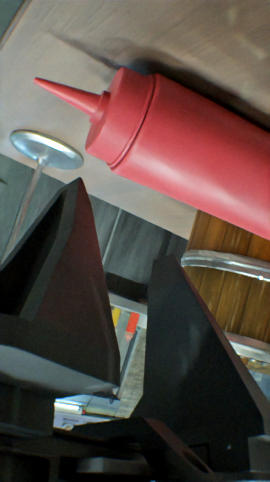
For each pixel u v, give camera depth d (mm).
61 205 130
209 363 141
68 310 73
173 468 91
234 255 304
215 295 305
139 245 3065
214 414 133
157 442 97
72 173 405
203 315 149
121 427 106
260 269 294
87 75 214
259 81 174
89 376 68
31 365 64
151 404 149
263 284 293
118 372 75
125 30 167
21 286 114
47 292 71
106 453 99
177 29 157
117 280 2974
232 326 292
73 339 68
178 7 144
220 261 309
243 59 162
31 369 66
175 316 157
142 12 152
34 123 304
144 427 101
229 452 124
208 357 142
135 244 3047
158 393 149
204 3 138
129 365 5258
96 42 182
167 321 158
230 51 160
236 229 312
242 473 119
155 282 169
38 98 259
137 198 423
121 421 107
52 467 84
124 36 172
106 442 101
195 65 178
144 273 3094
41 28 181
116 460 85
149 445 98
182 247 3277
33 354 60
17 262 114
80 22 170
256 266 295
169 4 144
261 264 295
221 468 123
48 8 165
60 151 329
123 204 464
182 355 149
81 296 81
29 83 241
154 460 97
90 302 82
